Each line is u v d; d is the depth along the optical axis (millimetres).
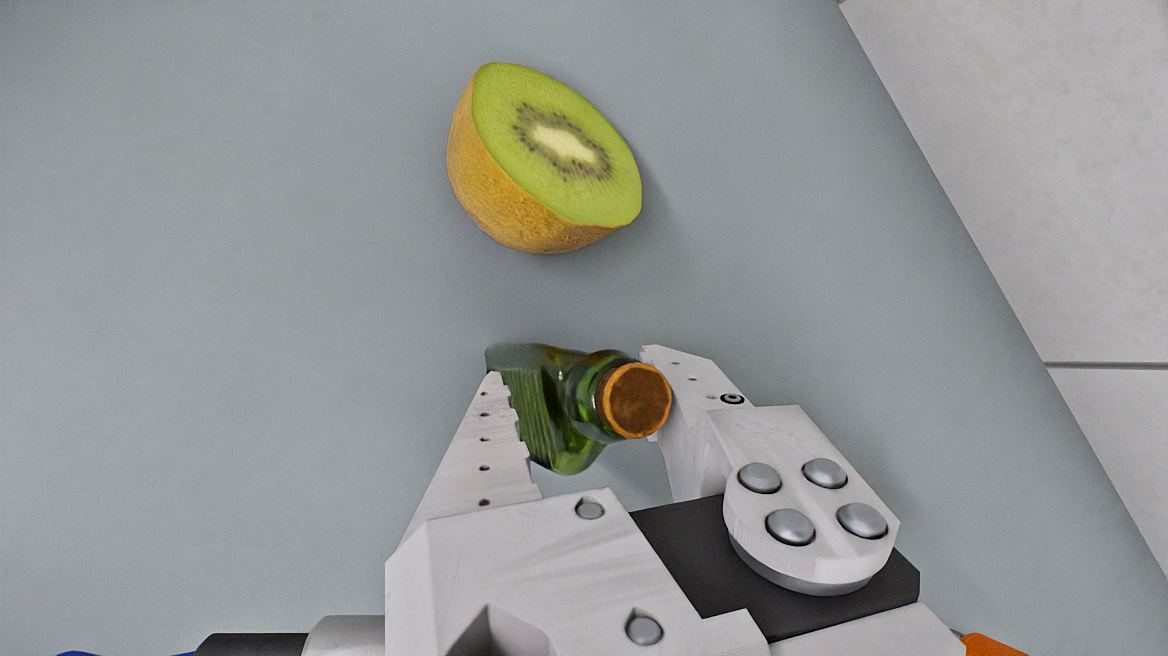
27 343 147
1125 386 272
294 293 170
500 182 147
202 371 160
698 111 224
